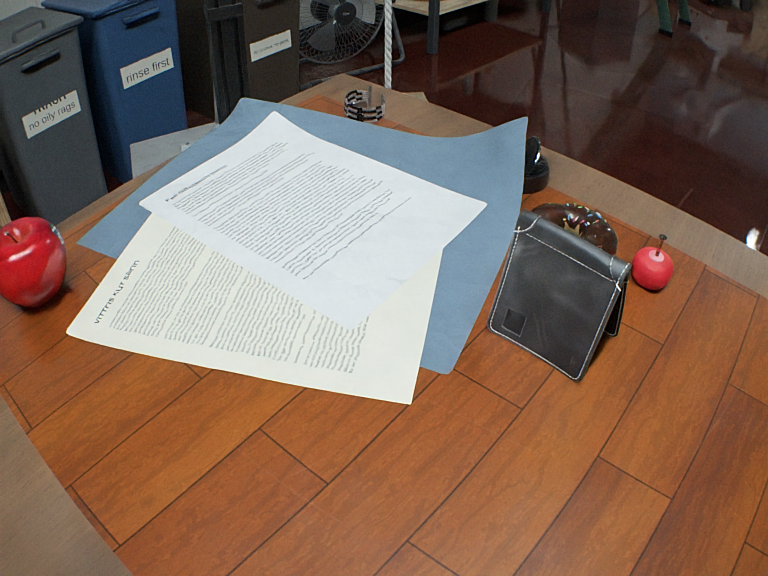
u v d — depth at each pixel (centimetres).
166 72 177.2
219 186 62.5
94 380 43.9
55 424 40.7
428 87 251.0
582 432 41.3
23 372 44.1
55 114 152.1
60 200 169.2
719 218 188.8
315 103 76.7
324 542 35.5
